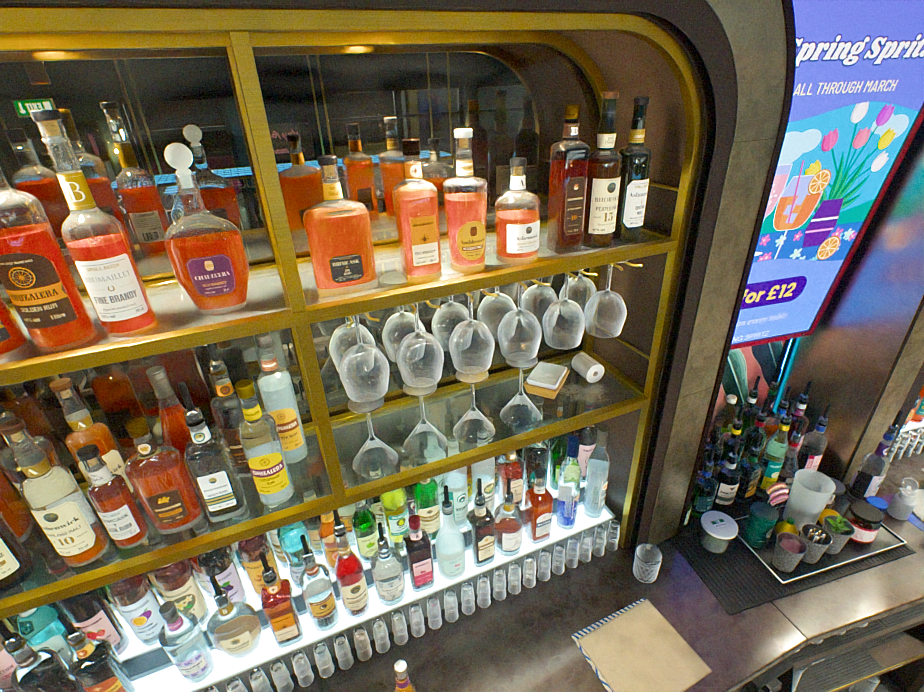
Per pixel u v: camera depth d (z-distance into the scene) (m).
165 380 0.988
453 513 1.470
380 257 1.154
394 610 1.377
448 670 1.316
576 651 1.348
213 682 1.211
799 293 1.659
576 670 1.305
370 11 0.690
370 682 1.296
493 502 1.518
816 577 1.511
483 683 1.285
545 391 1.346
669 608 1.447
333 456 0.999
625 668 1.302
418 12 0.715
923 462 1.937
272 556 1.277
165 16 0.605
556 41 1.100
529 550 1.532
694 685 1.262
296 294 0.824
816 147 1.327
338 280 0.900
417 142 0.864
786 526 1.594
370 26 0.698
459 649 1.364
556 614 1.443
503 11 0.762
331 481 1.024
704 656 1.324
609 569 1.568
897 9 1.157
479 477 1.449
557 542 1.560
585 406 1.538
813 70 1.191
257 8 0.639
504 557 1.513
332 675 1.314
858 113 1.299
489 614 1.450
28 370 0.712
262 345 1.031
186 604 1.205
